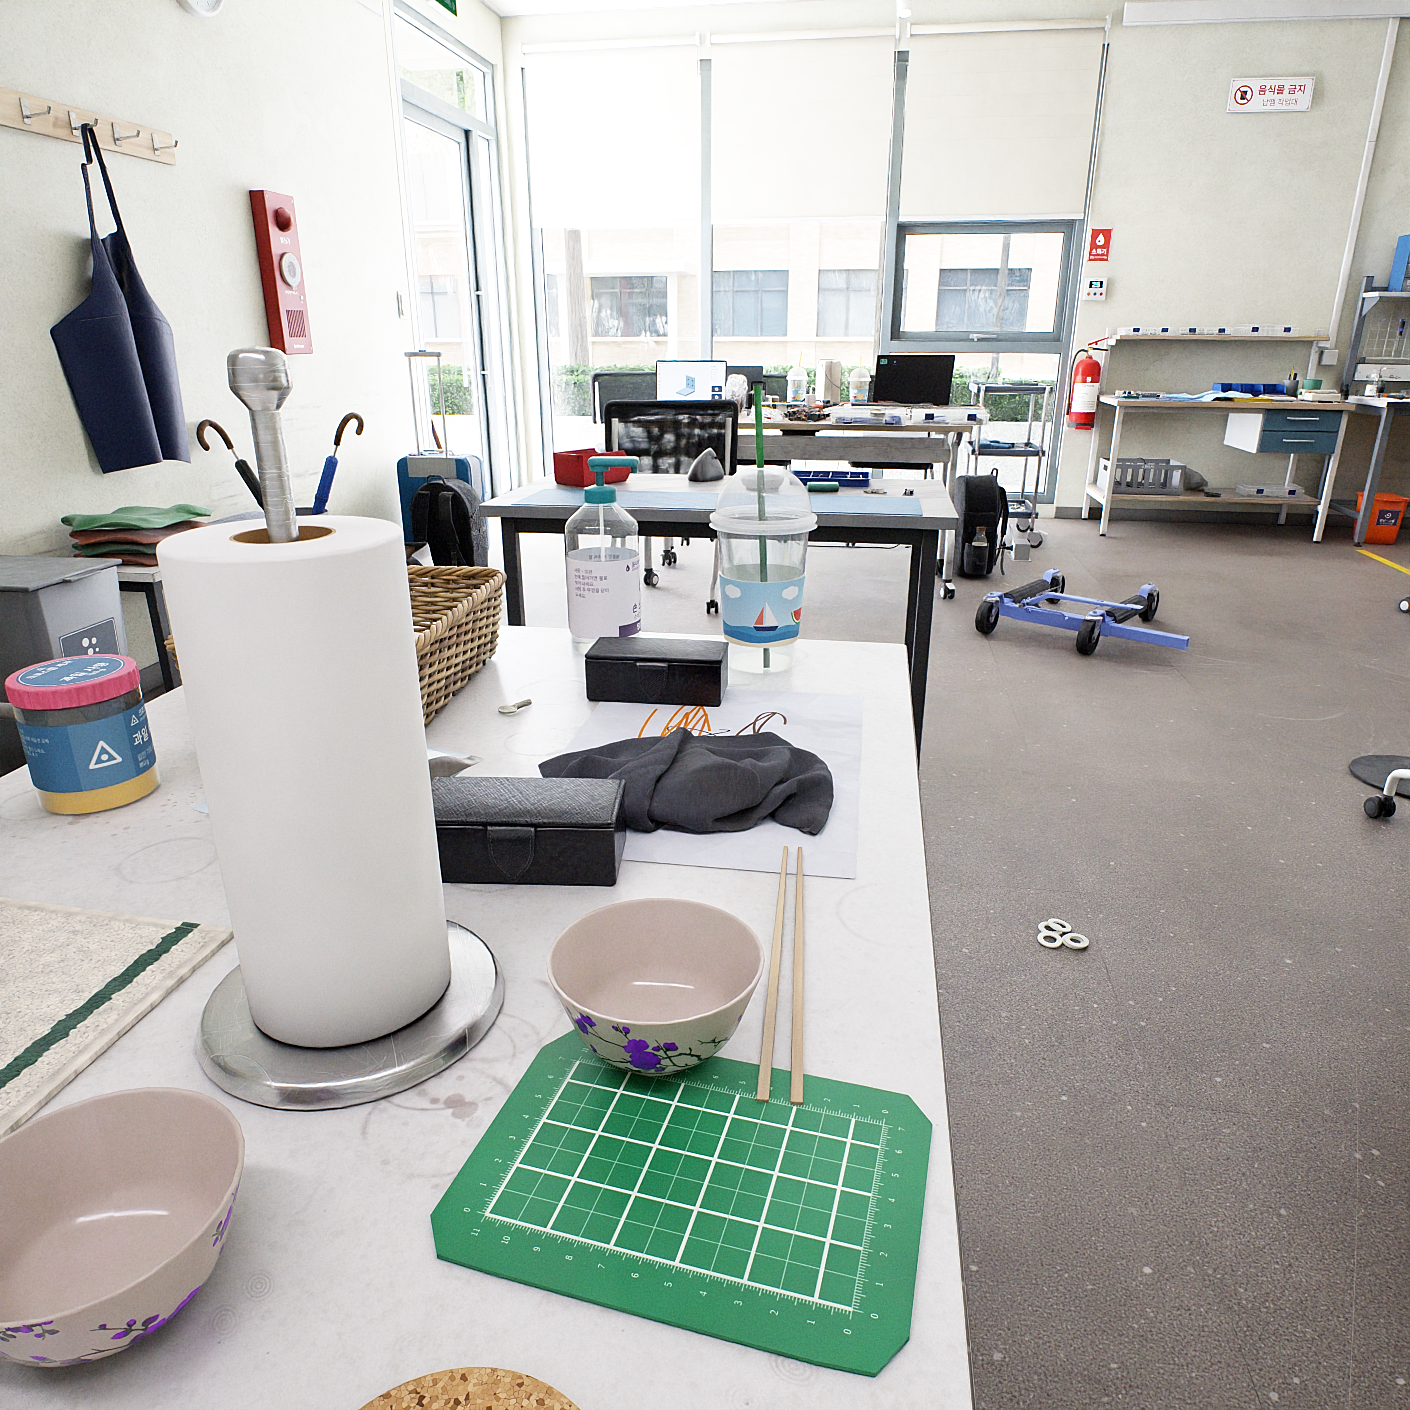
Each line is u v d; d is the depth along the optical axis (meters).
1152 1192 1.287
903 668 0.993
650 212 5.830
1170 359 5.670
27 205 2.571
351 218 4.173
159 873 0.614
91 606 2.402
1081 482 5.991
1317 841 2.185
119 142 2.843
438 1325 0.332
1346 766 2.568
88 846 0.647
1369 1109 1.421
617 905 0.484
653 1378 0.315
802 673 0.979
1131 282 5.563
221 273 3.365
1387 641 3.630
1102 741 2.731
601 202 5.854
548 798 0.606
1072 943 1.808
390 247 4.523
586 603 1.004
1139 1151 1.353
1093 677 3.244
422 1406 0.300
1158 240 5.466
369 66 4.232
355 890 0.421
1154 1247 1.208
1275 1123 1.398
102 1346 0.298
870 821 0.680
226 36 3.303
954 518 1.937
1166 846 2.167
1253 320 5.528
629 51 5.550
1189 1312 1.125
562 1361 0.320
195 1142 0.363
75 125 2.681
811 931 0.555
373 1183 0.389
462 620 0.880
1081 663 3.383
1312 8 4.938
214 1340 0.326
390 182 4.483
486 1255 0.355
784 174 5.641
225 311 3.400
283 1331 0.329
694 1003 0.475
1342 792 2.421
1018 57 5.256
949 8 5.239
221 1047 0.445
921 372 4.535
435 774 0.684
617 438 3.285
